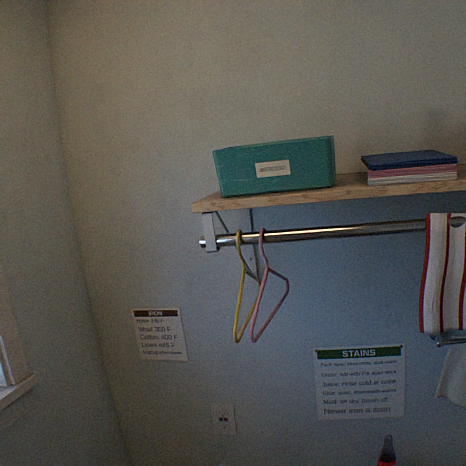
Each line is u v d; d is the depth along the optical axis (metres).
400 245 1.265
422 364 1.310
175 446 1.593
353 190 0.974
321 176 1.029
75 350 1.451
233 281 1.410
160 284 1.475
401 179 0.963
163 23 1.310
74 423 1.393
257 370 1.449
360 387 1.371
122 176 1.437
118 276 1.509
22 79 1.286
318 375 1.397
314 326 1.374
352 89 1.217
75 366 1.441
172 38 1.313
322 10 1.193
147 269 1.476
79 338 1.479
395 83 1.184
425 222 0.954
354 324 1.341
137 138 1.400
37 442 1.216
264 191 1.065
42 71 1.375
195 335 1.479
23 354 1.203
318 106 1.250
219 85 1.307
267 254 1.368
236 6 1.249
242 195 1.082
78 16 1.372
